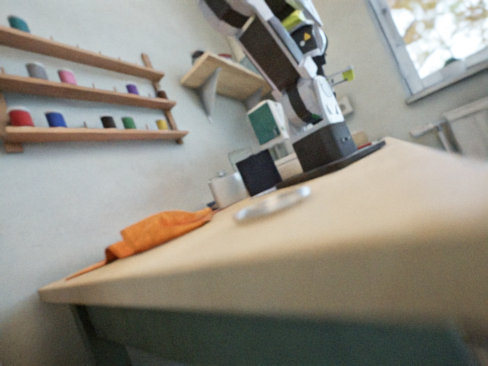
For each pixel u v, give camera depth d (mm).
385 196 77
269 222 117
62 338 387
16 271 373
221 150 951
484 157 814
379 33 1125
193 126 862
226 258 85
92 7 683
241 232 122
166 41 915
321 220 80
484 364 605
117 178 560
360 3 1003
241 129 1155
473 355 637
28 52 501
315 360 118
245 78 1044
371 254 53
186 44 1026
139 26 819
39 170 443
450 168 79
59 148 484
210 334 170
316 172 281
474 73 851
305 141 338
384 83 1014
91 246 467
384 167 143
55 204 444
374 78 1032
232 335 155
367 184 111
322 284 62
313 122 377
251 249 80
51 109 498
